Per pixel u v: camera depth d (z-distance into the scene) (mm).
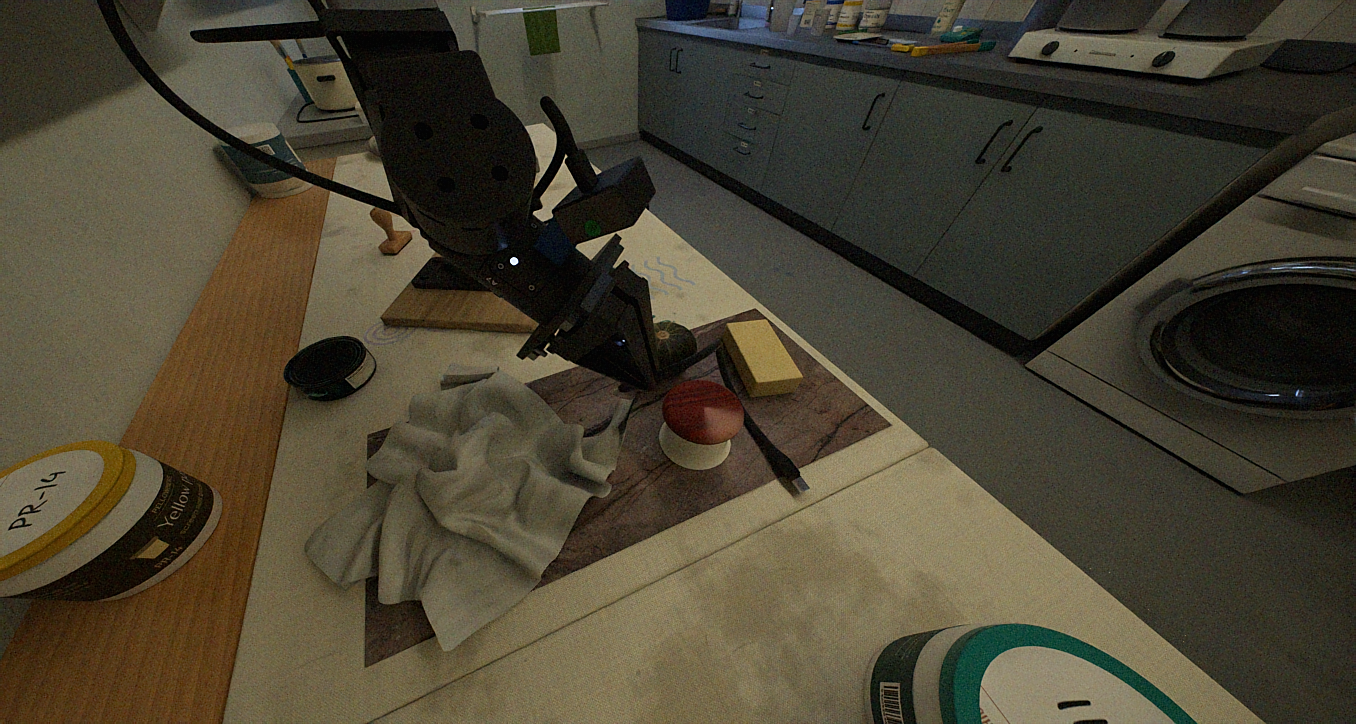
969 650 180
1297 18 1049
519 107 3024
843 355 1553
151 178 589
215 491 348
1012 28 1531
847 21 1936
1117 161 1075
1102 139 1086
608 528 313
